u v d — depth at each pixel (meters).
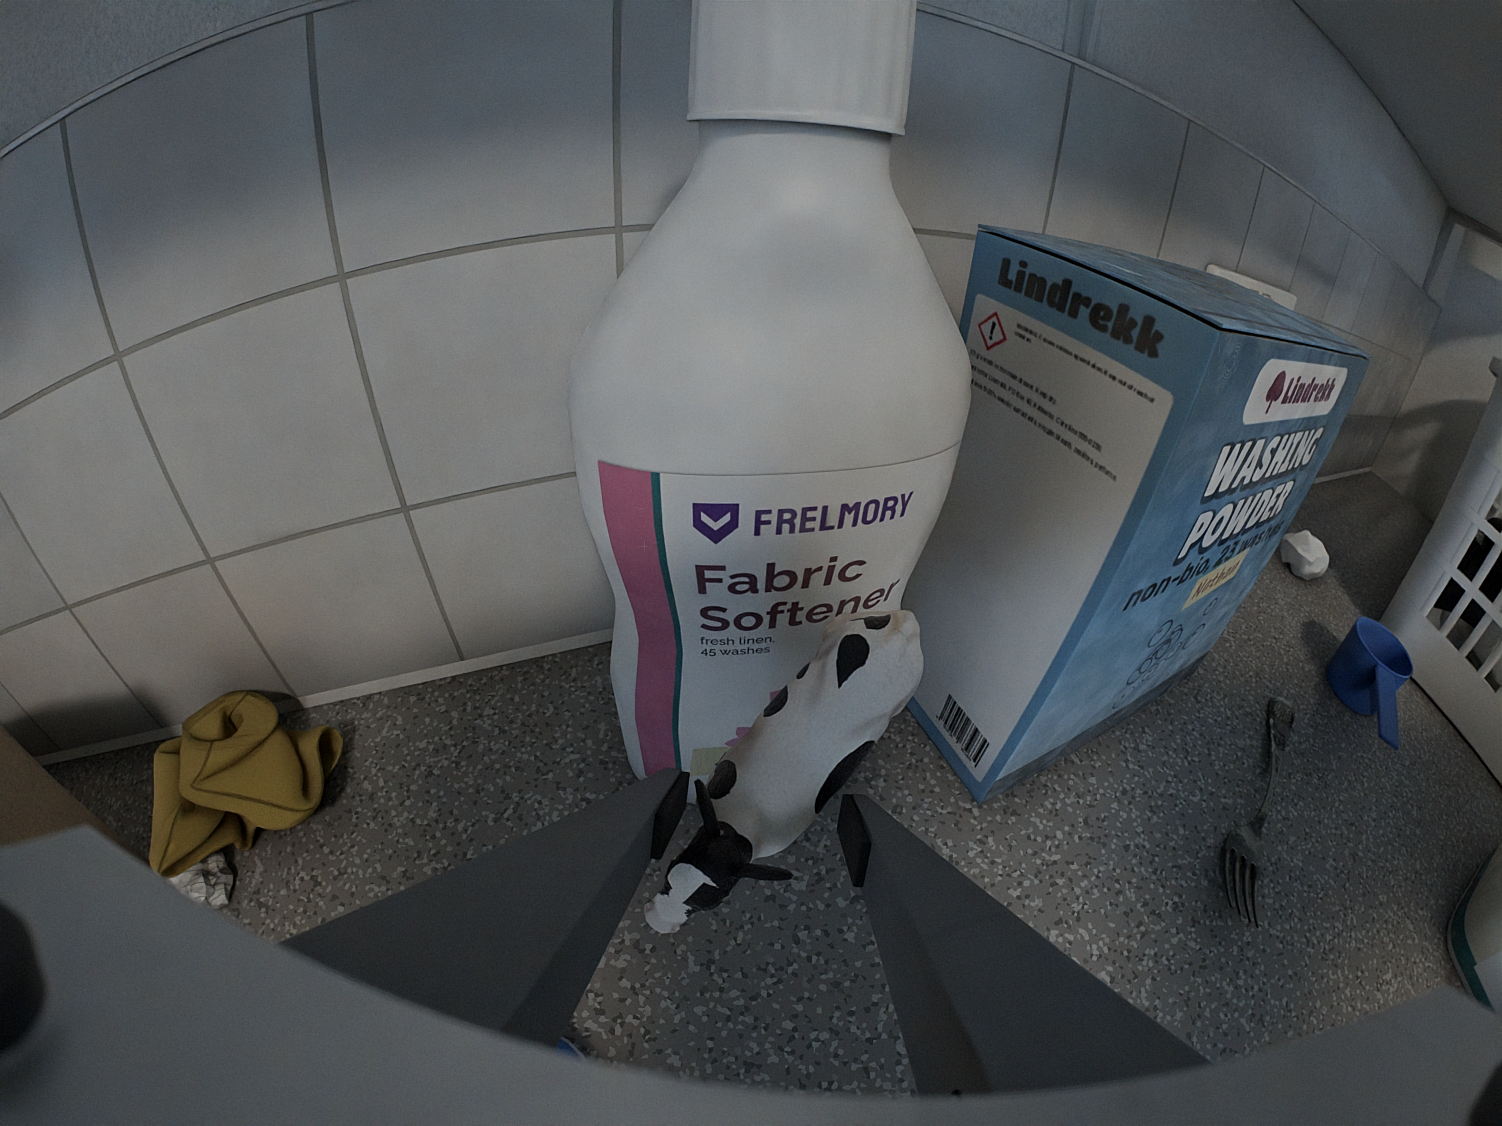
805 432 0.134
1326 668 0.319
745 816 0.117
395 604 0.254
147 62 0.075
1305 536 0.390
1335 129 0.230
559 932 0.055
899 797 0.257
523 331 0.200
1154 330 0.125
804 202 0.105
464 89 0.134
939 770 0.267
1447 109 0.143
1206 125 0.211
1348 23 0.138
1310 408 0.163
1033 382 0.169
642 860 0.096
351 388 0.186
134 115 0.082
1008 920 0.070
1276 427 0.156
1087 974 0.054
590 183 0.172
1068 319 0.149
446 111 0.137
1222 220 0.260
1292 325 0.150
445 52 0.123
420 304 0.178
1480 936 0.138
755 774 0.121
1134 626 0.198
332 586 0.234
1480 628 0.245
